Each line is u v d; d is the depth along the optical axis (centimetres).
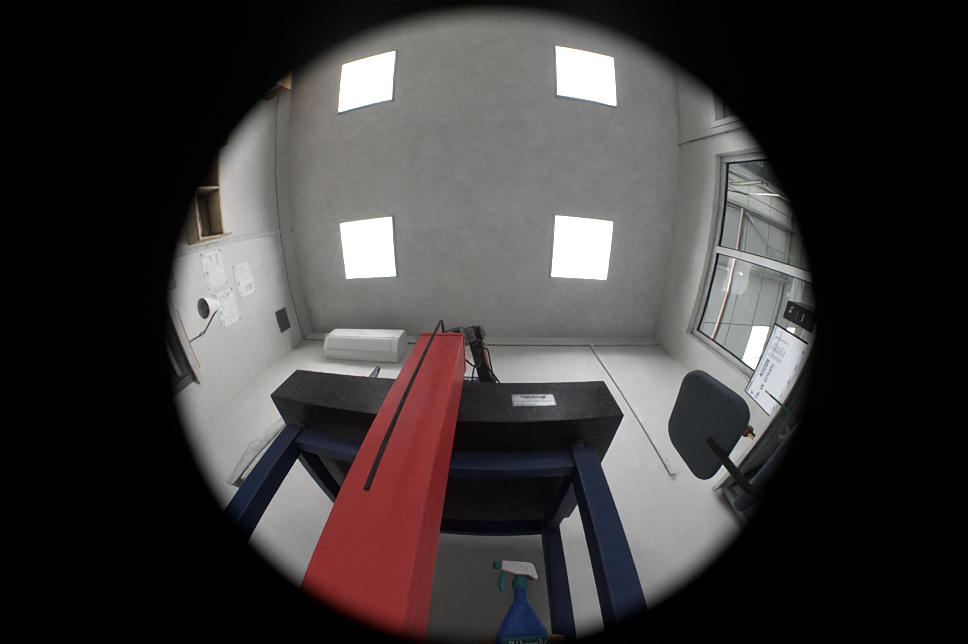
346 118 155.6
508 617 25.8
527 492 67.4
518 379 184.2
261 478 34.8
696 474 56.6
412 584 12.9
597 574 26.9
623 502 88.1
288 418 56.7
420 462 24.8
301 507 76.6
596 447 57.7
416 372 35.2
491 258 217.4
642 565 58.4
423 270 222.2
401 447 26.6
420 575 15.1
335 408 53.0
